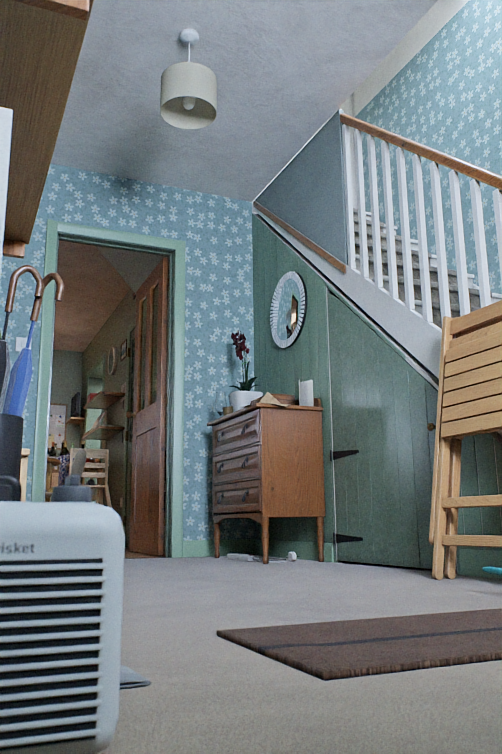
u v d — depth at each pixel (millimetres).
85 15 875
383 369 3134
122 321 6772
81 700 552
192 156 4201
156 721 703
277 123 3864
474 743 622
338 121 3724
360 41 3211
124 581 2416
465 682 857
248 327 4589
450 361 2509
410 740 633
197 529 4158
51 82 1069
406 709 737
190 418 4288
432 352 2816
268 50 3265
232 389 4447
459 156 4120
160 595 1933
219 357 4456
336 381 3523
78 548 575
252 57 3313
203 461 4264
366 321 3296
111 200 4378
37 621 549
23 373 1751
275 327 4220
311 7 2995
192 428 4279
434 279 3759
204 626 1345
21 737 529
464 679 873
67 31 959
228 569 2976
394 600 1747
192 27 3108
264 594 1928
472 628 1247
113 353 6866
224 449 3898
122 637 1225
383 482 3066
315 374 3736
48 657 548
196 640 1185
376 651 1037
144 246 4413
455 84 4208
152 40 3189
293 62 3352
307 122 3857
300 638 1155
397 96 4794
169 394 4319
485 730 661
